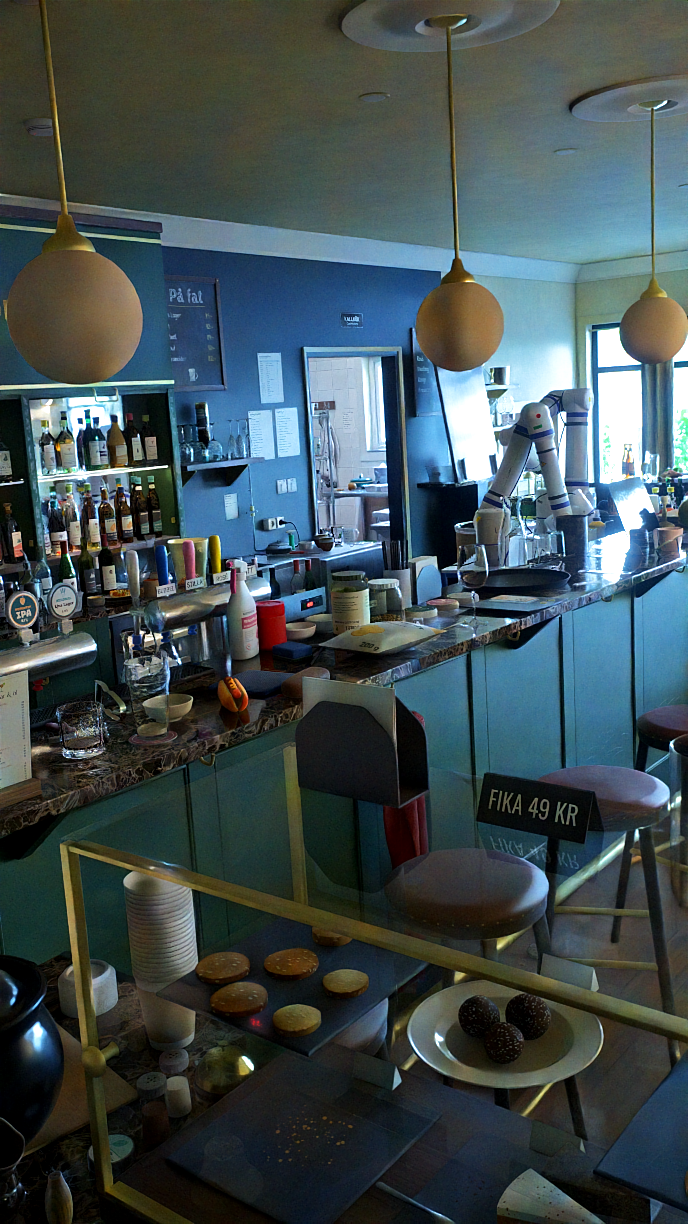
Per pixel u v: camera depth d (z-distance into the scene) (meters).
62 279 2.034
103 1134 1.230
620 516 4.402
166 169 4.805
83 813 2.259
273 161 4.774
